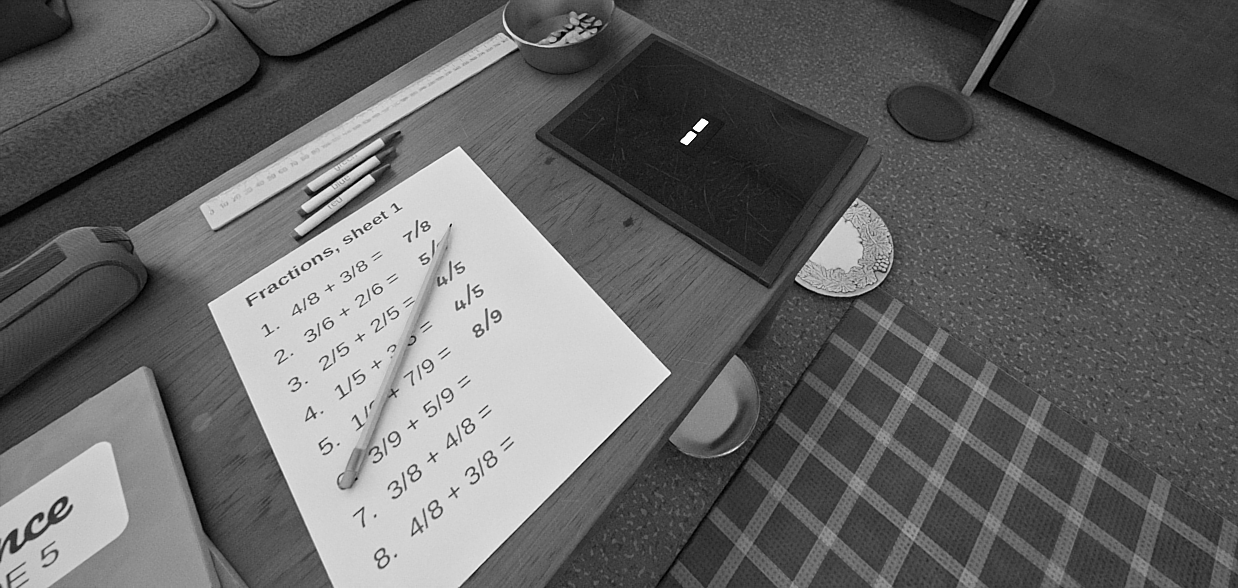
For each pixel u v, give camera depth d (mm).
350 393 362
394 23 866
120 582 290
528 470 331
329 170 468
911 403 765
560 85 538
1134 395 772
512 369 369
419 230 438
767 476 714
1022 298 864
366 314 396
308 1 722
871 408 762
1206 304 852
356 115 518
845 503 694
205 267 422
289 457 338
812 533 675
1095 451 724
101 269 374
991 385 777
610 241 429
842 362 802
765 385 790
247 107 761
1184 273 884
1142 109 928
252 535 315
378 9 802
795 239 417
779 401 776
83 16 647
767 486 707
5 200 591
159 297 407
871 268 883
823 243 918
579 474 330
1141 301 857
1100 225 942
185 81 661
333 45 821
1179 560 651
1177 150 930
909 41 1246
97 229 388
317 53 810
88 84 607
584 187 461
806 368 804
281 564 306
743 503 696
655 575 658
